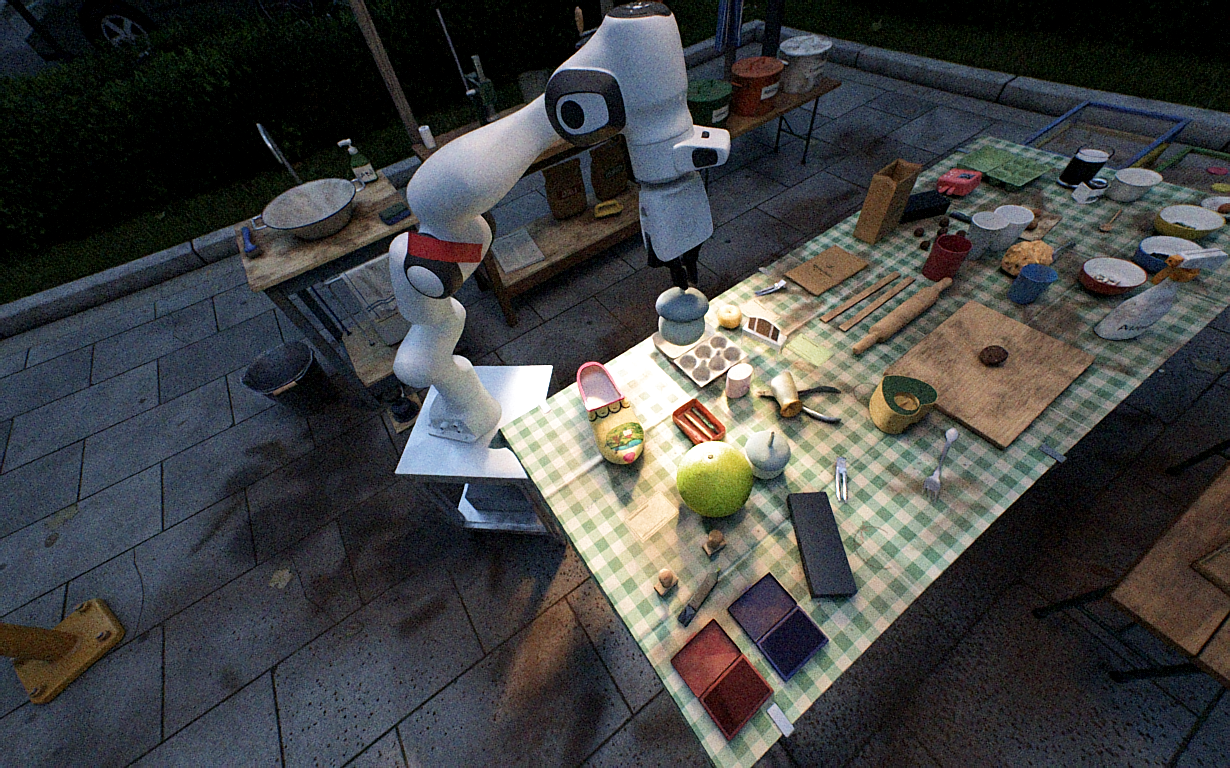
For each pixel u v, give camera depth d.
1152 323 1.056
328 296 2.736
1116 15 3.165
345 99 3.613
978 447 0.971
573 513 0.981
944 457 0.963
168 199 3.355
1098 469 1.633
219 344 2.573
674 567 0.891
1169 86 2.829
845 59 3.870
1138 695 1.269
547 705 1.380
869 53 3.714
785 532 0.908
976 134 3.026
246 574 1.738
